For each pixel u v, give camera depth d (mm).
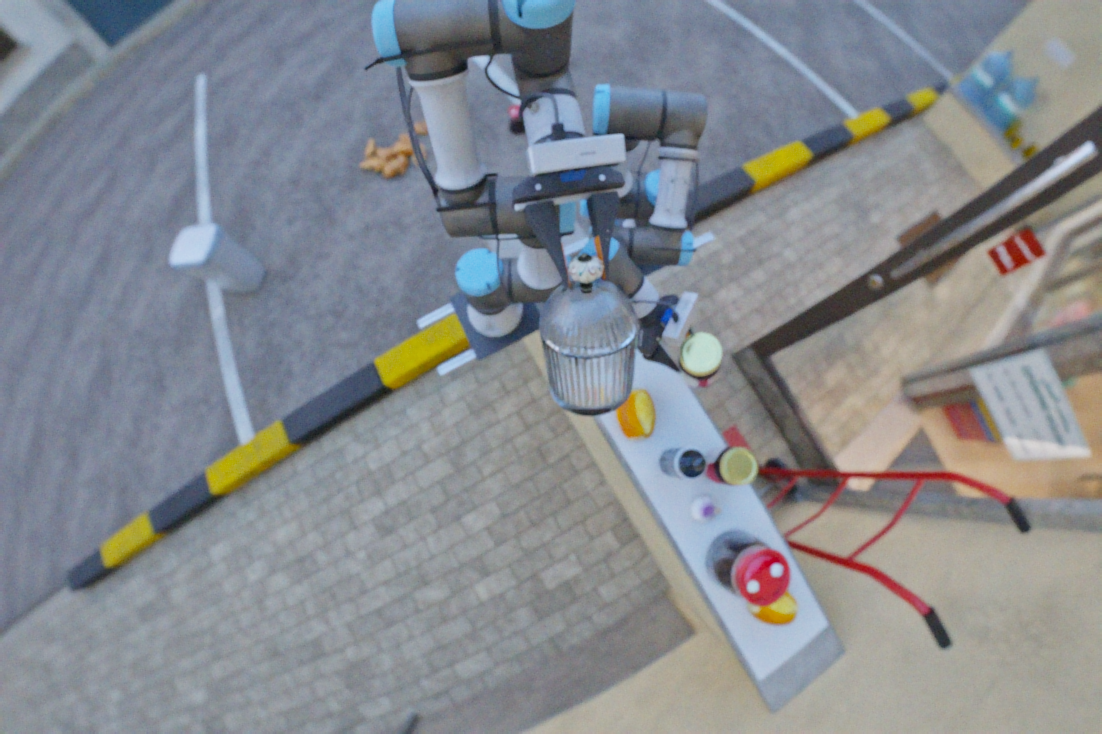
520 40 260
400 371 1634
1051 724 206
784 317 1792
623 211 711
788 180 2028
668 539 730
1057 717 206
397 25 240
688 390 804
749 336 1770
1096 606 266
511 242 910
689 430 781
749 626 667
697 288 1841
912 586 658
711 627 961
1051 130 1479
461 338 1667
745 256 1886
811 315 1126
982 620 442
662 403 798
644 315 568
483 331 799
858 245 1905
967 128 1931
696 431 780
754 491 744
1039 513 475
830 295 1009
